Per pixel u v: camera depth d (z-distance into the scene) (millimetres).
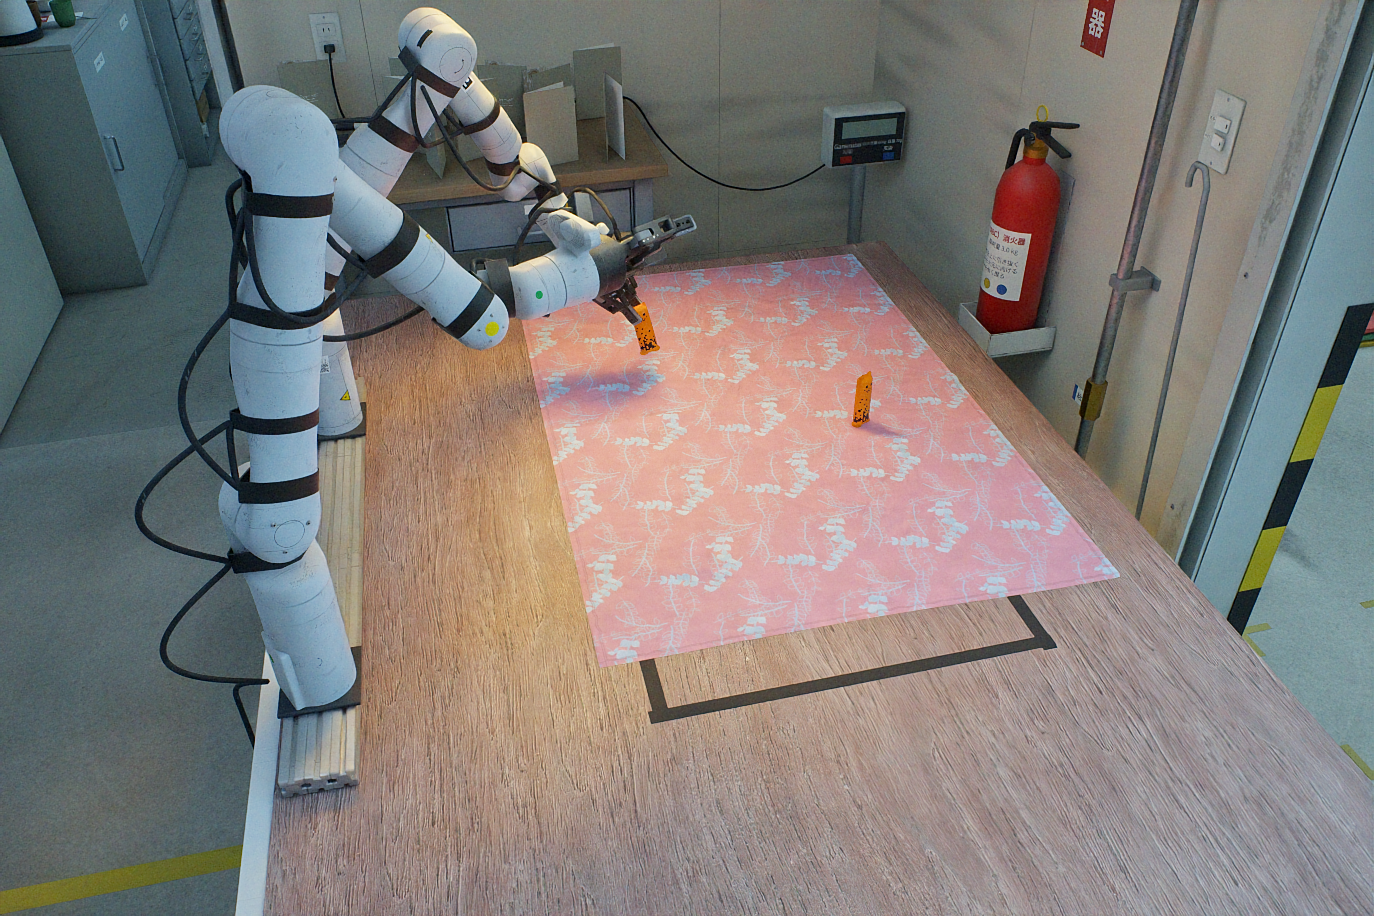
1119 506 1725
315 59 2573
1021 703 1395
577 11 2728
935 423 1924
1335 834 1227
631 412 1964
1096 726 1362
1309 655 2401
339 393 1816
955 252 2692
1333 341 1685
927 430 1906
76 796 2131
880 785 1294
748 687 1424
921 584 1581
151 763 2197
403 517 1724
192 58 4828
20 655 2448
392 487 1789
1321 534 2742
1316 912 1149
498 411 1973
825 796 1282
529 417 1956
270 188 1010
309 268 1073
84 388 3395
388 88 2463
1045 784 1292
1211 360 1732
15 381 3337
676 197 3084
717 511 1726
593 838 1239
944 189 2698
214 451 3103
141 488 2963
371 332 1245
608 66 2646
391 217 1150
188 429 1099
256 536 1173
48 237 3806
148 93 4500
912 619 1523
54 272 3881
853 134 2786
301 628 1282
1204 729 1355
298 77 2570
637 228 1353
